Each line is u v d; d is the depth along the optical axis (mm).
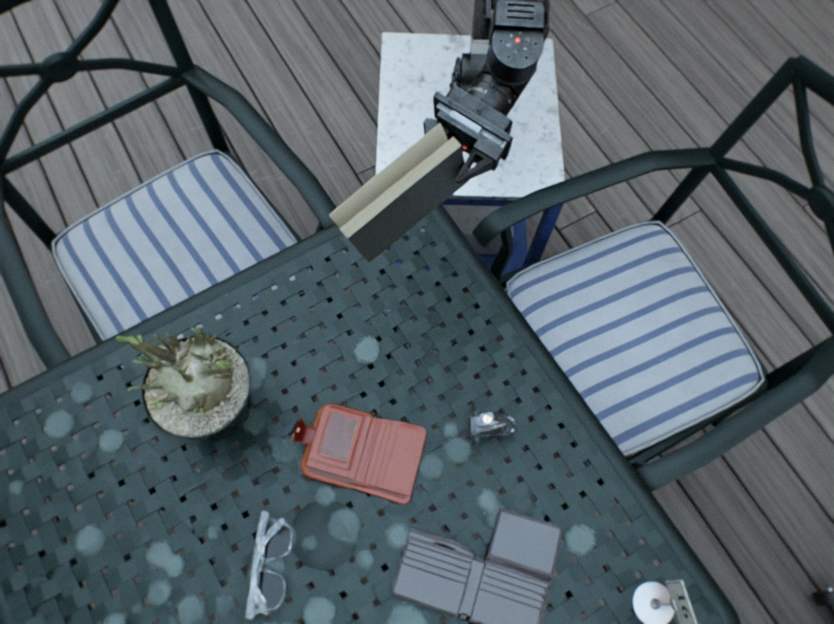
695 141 2174
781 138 2188
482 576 947
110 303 1372
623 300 1415
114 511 976
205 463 1007
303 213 2013
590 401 1328
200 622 923
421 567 953
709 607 954
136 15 2293
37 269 1912
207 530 970
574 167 2112
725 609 952
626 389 1338
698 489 1738
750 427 1120
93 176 2037
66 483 988
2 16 2273
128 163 2060
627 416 1318
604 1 2397
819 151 2174
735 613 953
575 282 1427
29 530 961
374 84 2212
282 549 959
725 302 1951
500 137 775
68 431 1017
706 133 2184
